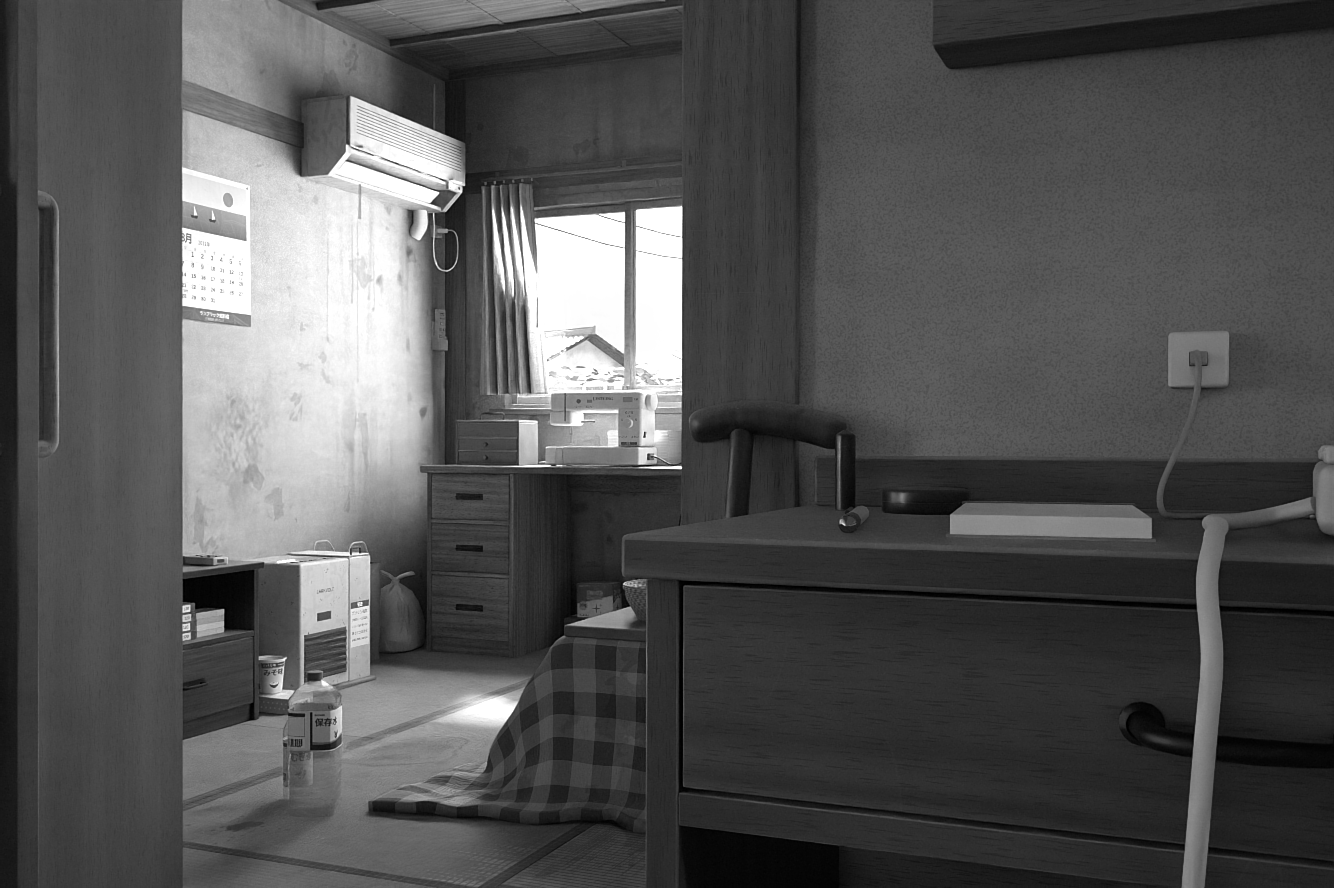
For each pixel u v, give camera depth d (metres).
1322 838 0.570
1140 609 0.599
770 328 1.037
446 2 4.603
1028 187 0.970
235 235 4.263
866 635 0.649
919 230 1.002
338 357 4.787
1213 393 0.921
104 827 1.836
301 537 4.593
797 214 1.031
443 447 5.462
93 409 1.814
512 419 5.355
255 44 4.355
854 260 1.022
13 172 1.464
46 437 1.536
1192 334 0.907
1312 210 0.896
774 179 1.035
